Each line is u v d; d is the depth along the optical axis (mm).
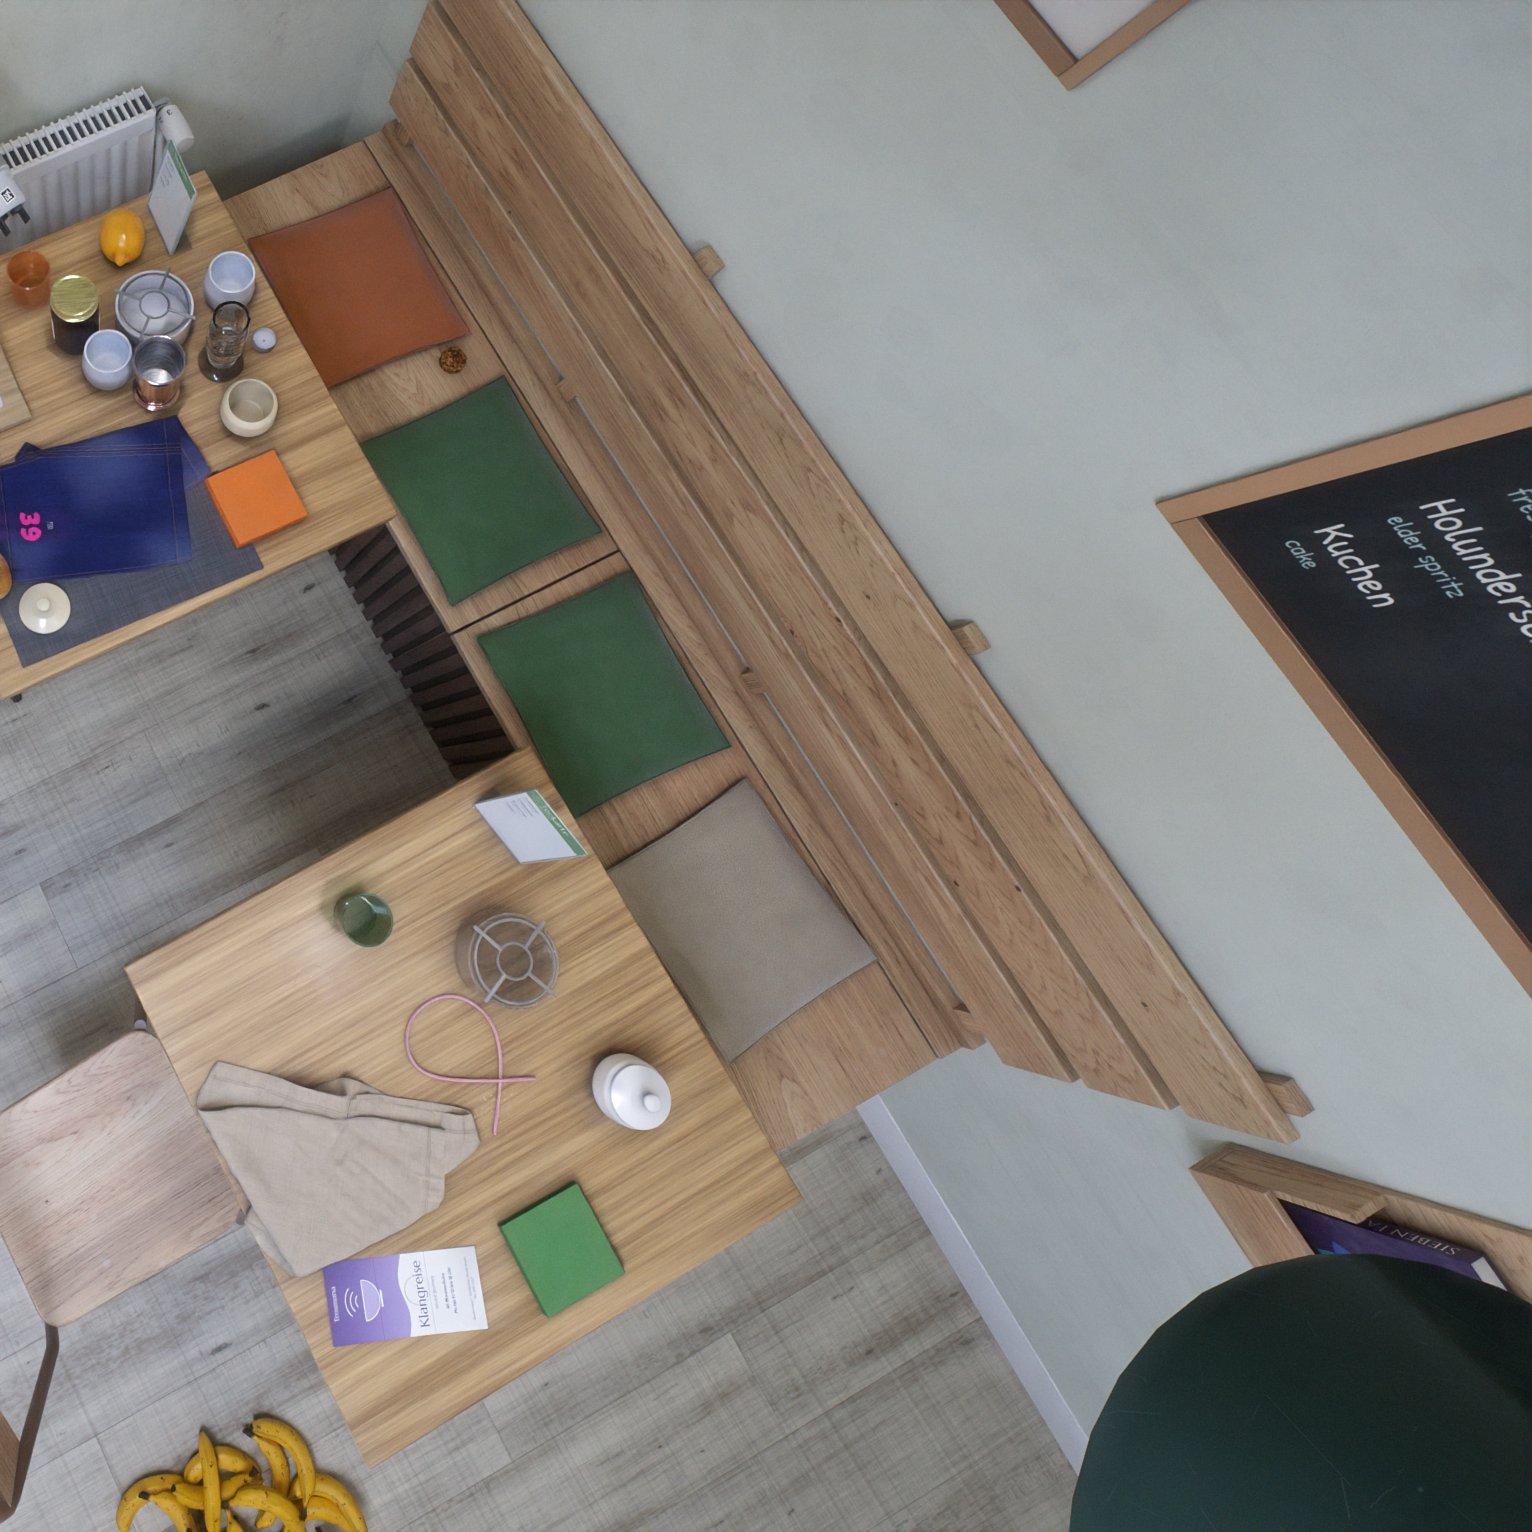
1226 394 914
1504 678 821
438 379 1838
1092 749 1187
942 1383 1862
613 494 1784
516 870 1359
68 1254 1507
